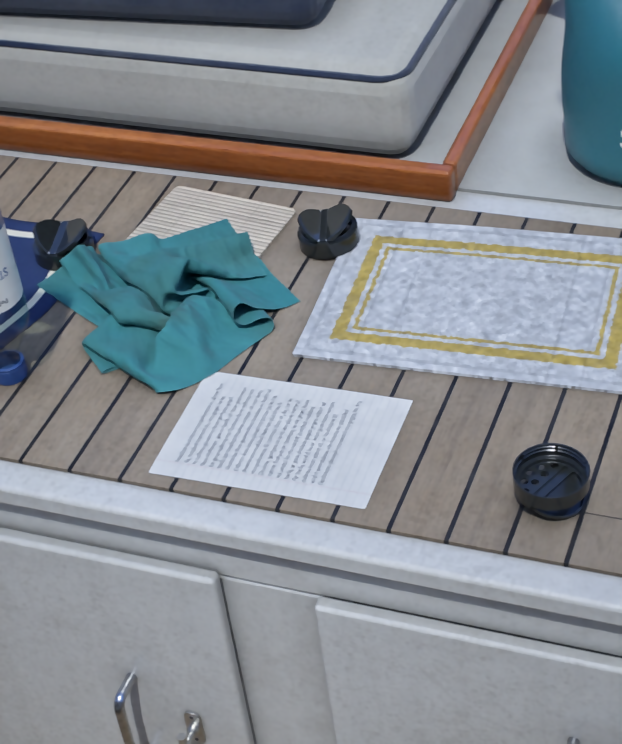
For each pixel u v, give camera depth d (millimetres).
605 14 1639
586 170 1779
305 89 1800
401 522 1395
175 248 1681
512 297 1613
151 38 1866
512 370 1528
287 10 1819
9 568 1563
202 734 1633
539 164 1797
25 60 1917
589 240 1673
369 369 1556
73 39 1891
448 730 1486
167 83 1864
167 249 1675
